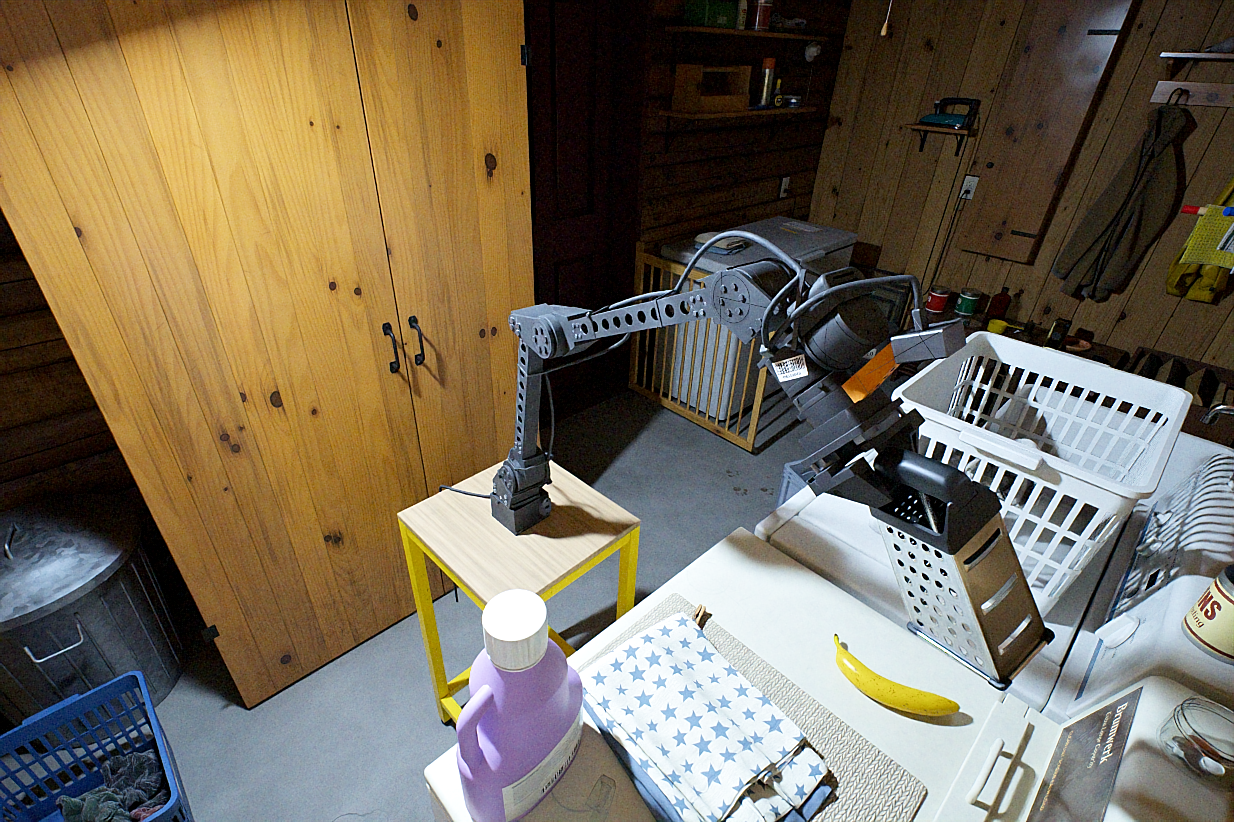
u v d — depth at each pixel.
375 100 1.312
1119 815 0.577
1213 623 0.723
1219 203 2.531
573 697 0.704
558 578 1.173
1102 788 0.624
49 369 1.623
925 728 0.813
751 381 3.171
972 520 0.474
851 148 3.726
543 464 1.199
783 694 0.846
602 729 0.786
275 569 1.609
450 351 1.717
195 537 1.425
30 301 1.535
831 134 3.786
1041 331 3.230
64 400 1.666
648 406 3.310
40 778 1.448
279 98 1.188
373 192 1.388
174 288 1.195
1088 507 1.194
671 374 3.095
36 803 1.460
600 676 0.829
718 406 2.928
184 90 1.084
